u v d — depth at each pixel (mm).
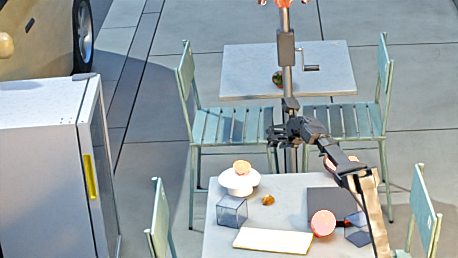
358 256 2987
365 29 6781
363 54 6369
